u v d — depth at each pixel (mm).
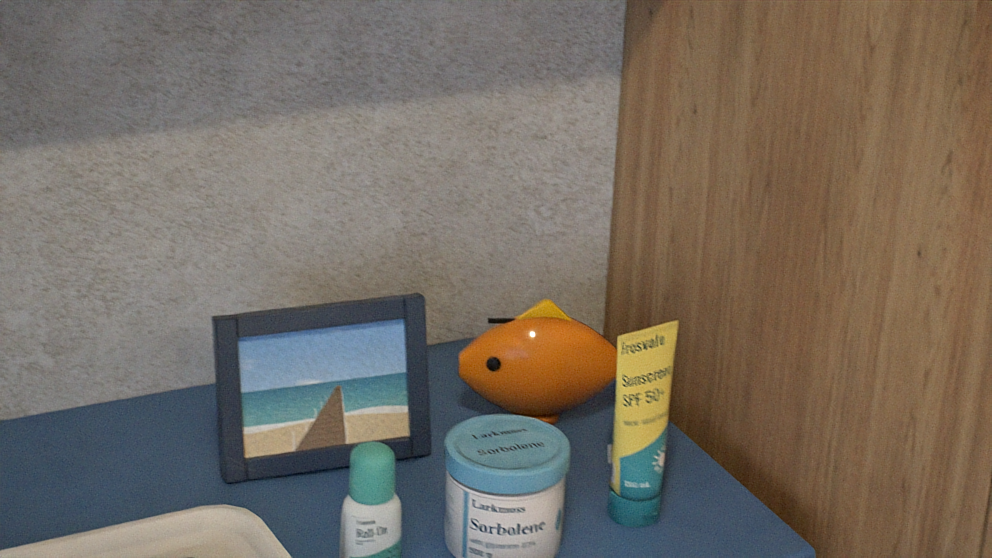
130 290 1824
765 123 1745
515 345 1808
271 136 1825
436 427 1838
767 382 1804
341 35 1816
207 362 1888
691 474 1781
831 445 1728
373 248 1917
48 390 1828
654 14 1885
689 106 1853
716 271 1854
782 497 1810
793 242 1734
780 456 1803
